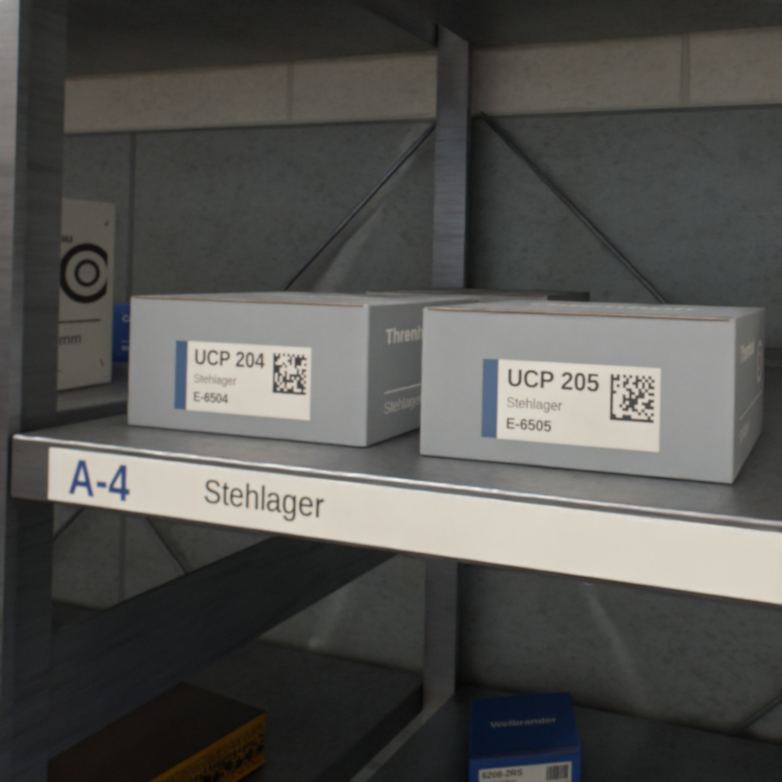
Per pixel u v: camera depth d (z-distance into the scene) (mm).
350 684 844
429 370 371
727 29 773
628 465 344
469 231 889
